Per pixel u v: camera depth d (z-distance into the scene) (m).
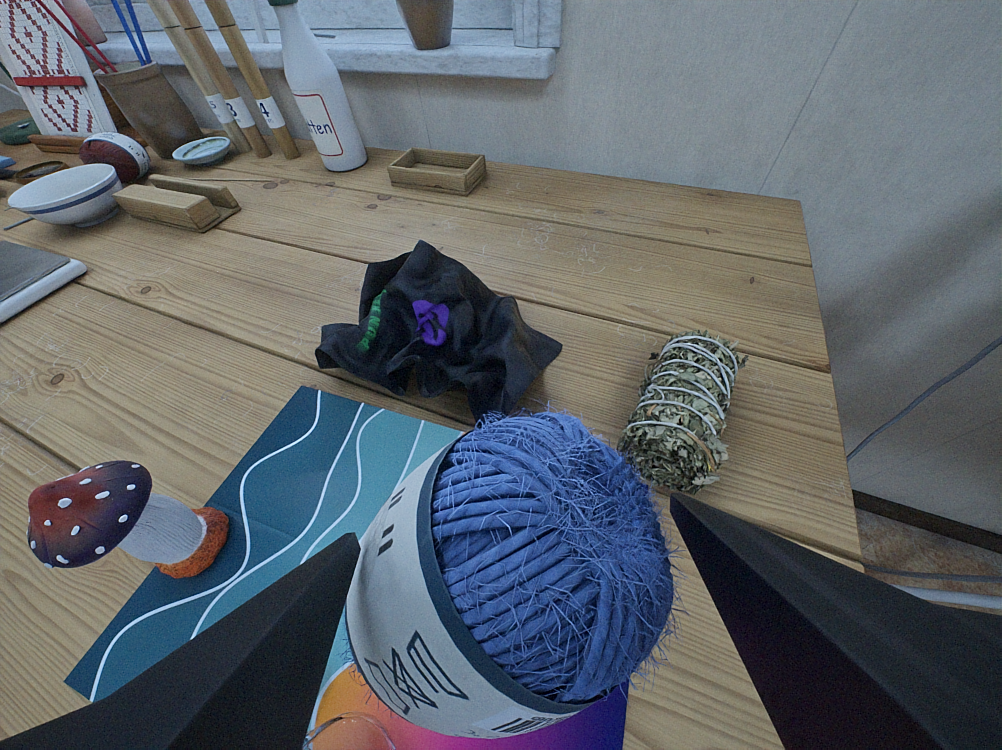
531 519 0.065
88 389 0.316
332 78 0.486
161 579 0.216
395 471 0.252
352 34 0.574
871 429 0.709
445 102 0.544
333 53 0.513
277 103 0.661
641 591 0.065
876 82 0.360
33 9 0.582
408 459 0.257
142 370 0.327
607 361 0.303
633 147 0.493
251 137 0.600
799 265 0.371
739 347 0.305
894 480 0.795
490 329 0.312
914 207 0.423
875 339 0.566
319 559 0.077
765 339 0.309
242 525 0.234
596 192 0.484
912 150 0.387
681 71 0.413
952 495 0.760
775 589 0.051
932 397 0.604
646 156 0.495
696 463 0.199
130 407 0.301
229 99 0.556
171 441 0.278
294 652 0.062
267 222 0.484
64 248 0.474
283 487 0.249
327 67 0.477
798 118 0.404
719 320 0.326
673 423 0.210
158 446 0.276
